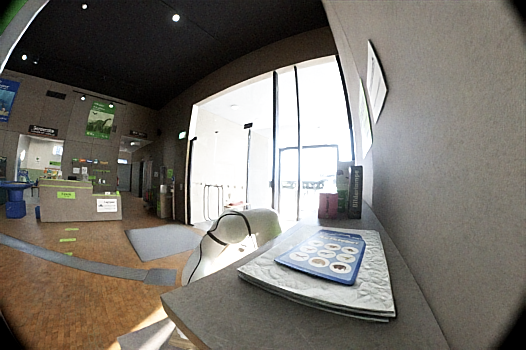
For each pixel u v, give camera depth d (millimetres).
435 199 93
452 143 67
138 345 177
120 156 8511
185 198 4109
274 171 2663
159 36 2316
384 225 293
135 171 7339
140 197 7182
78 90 2699
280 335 70
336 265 147
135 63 2955
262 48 3073
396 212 218
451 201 67
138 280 1267
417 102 120
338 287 109
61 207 1739
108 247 1716
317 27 2309
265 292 126
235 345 60
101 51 2041
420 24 61
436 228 84
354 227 325
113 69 2858
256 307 103
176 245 2583
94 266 1113
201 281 134
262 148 7794
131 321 659
